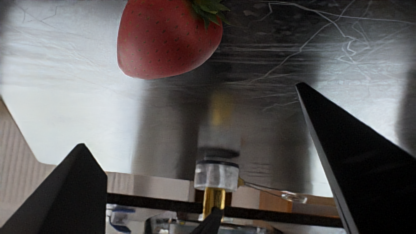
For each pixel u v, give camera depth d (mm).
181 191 3533
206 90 242
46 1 165
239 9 158
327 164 82
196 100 259
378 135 79
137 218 1538
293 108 257
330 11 154
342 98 234
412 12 149
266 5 154
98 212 106
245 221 1183
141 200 1070
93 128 348
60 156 485
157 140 367
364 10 151
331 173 80
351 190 72
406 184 70
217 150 382
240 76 218
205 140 351
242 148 366
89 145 413
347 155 78
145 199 1072
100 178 110
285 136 317
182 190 3535
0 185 3234
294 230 1372
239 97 247
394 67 192
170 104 271
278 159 394
